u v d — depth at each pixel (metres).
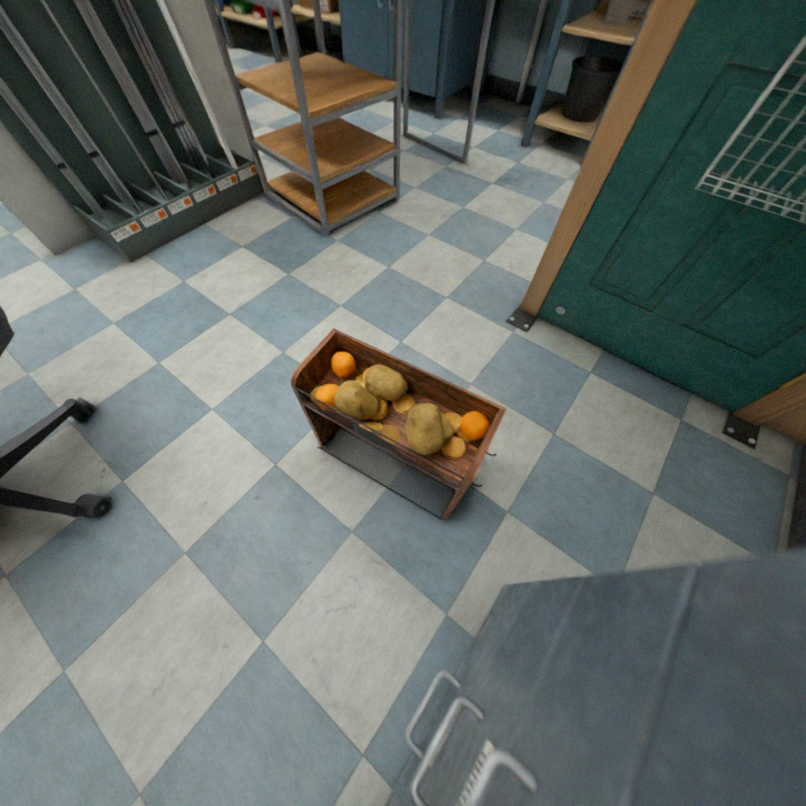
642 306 1.052
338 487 0.964
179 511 0.925
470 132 1.829
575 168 1.951
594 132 1.833
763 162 0.702
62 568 0.849
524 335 1.275
